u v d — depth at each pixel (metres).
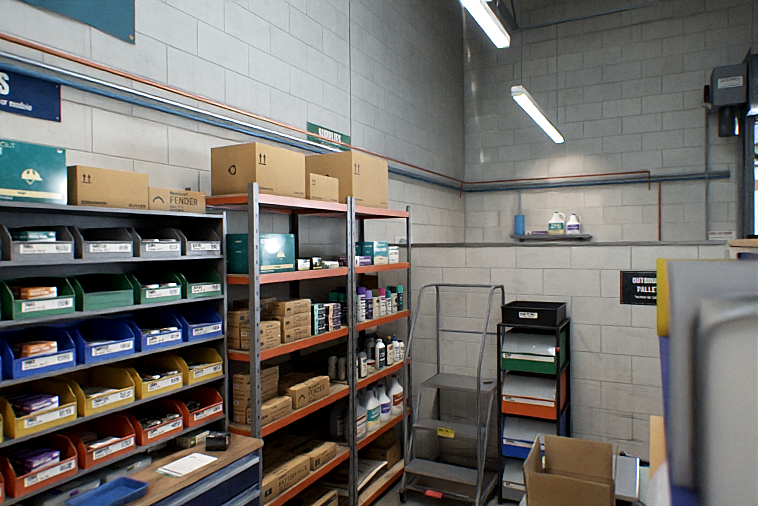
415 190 5.442
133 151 2.485
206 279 2.600
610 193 6.045
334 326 3.226
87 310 1.954
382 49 4.787
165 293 2.266
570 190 6.244
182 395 2.689
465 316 4.291
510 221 6.576
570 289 3.914
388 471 3.988
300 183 2.918
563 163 6.277
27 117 2.063
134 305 2.132
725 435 0.603
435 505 3.664
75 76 2.208
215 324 2.521
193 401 2.578
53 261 1.843
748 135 5.333
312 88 3.797
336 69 4.087
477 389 3.478
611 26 6.016
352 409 3.376
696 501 0.728
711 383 0.610
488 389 3.809
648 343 3.680
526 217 6.485
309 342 2.961
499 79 6.616
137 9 2.507
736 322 0.598
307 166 3.594
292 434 3.564
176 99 2.711
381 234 4.755
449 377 4.162
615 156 6.015
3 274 1.972
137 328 2.168
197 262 2.655
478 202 6.762
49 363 1.828
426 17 5.726
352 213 3.385
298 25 3.650
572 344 3.913
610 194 6.045
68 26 2.210
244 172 2.630
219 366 2.542
